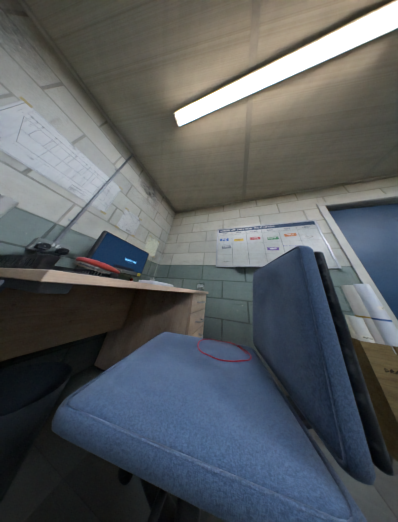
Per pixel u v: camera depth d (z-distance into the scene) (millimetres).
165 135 1077
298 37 628
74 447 414
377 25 568
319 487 137
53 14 626
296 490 135
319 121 910
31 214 607
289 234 1246
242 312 1035
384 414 489
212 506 130
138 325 851
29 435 326
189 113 904
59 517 290
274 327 324
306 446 174
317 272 247
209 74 757
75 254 766
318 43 608
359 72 706
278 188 1489
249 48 667
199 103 835
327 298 237
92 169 879
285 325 282
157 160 1293
